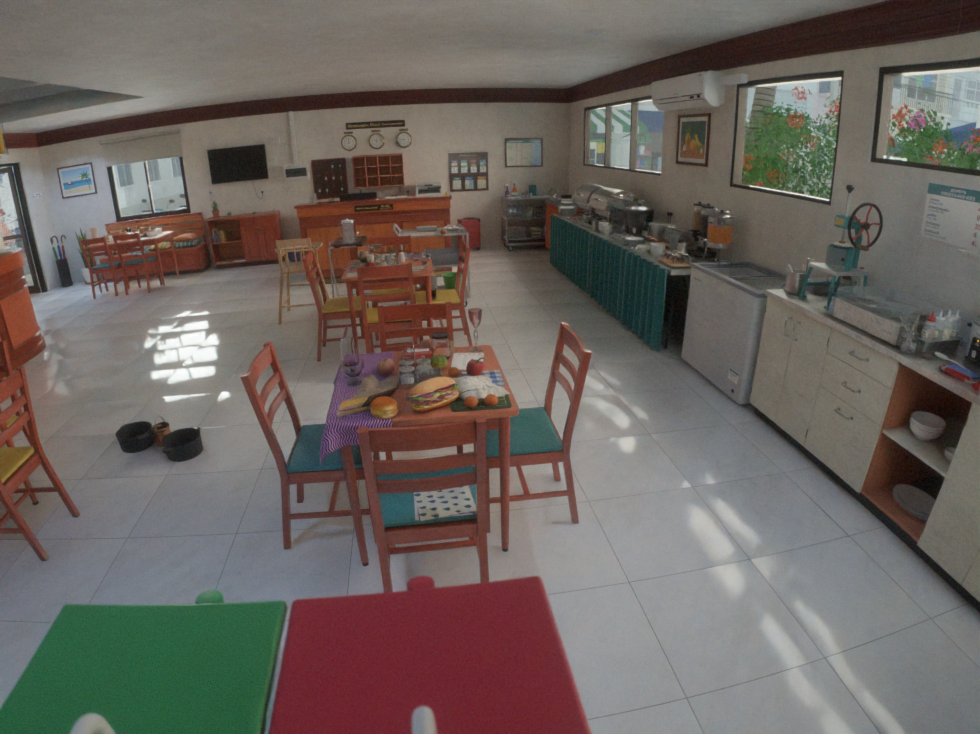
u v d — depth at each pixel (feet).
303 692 1.040
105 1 7.460
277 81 20.175
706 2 9.718
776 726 5.049
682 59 15.951
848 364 8.495
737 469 9.780
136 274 25.101
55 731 0.879
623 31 13.126
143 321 19.792
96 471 10.011
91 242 22.778
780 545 7.783
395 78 22.231
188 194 27.457
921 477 8.470
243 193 27.936
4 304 15.039
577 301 20.323
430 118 27.845
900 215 8.875
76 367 15.454
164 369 15.079
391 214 23.080
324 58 16.085
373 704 1.020
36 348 16.647
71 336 18.479
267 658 1.118
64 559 7.568
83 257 26.707
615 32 13.299
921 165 8.232
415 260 15.671
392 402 6.803
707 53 14.480
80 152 25.472
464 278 15.078
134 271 27.151
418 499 6.825
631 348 15.700
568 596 7.150
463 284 15.142
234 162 26.975
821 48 10.036
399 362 7.806
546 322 18.063
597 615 6.811
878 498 8.064
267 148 27.208
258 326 18.549
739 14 10.381
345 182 28.495
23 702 0.928
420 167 28.814
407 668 1.106
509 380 13.809
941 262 8.065
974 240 7.291
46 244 26.100
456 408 6.983
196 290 24.062
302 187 28.313
